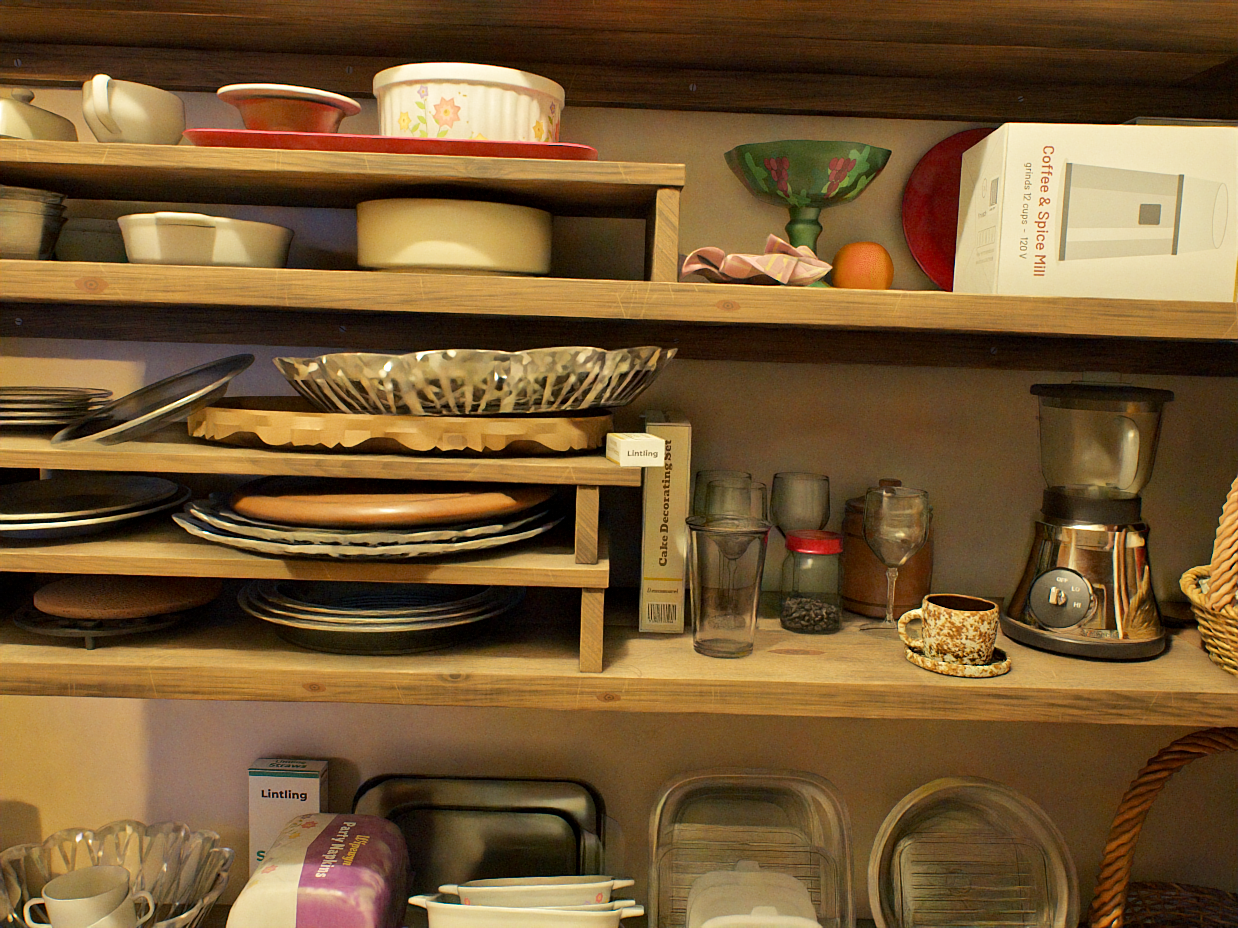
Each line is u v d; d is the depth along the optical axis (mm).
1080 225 1022
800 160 1143
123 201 1317
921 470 1375
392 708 1399
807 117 1321
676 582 1166
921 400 1365
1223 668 1102
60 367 1339
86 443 1056
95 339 1299
